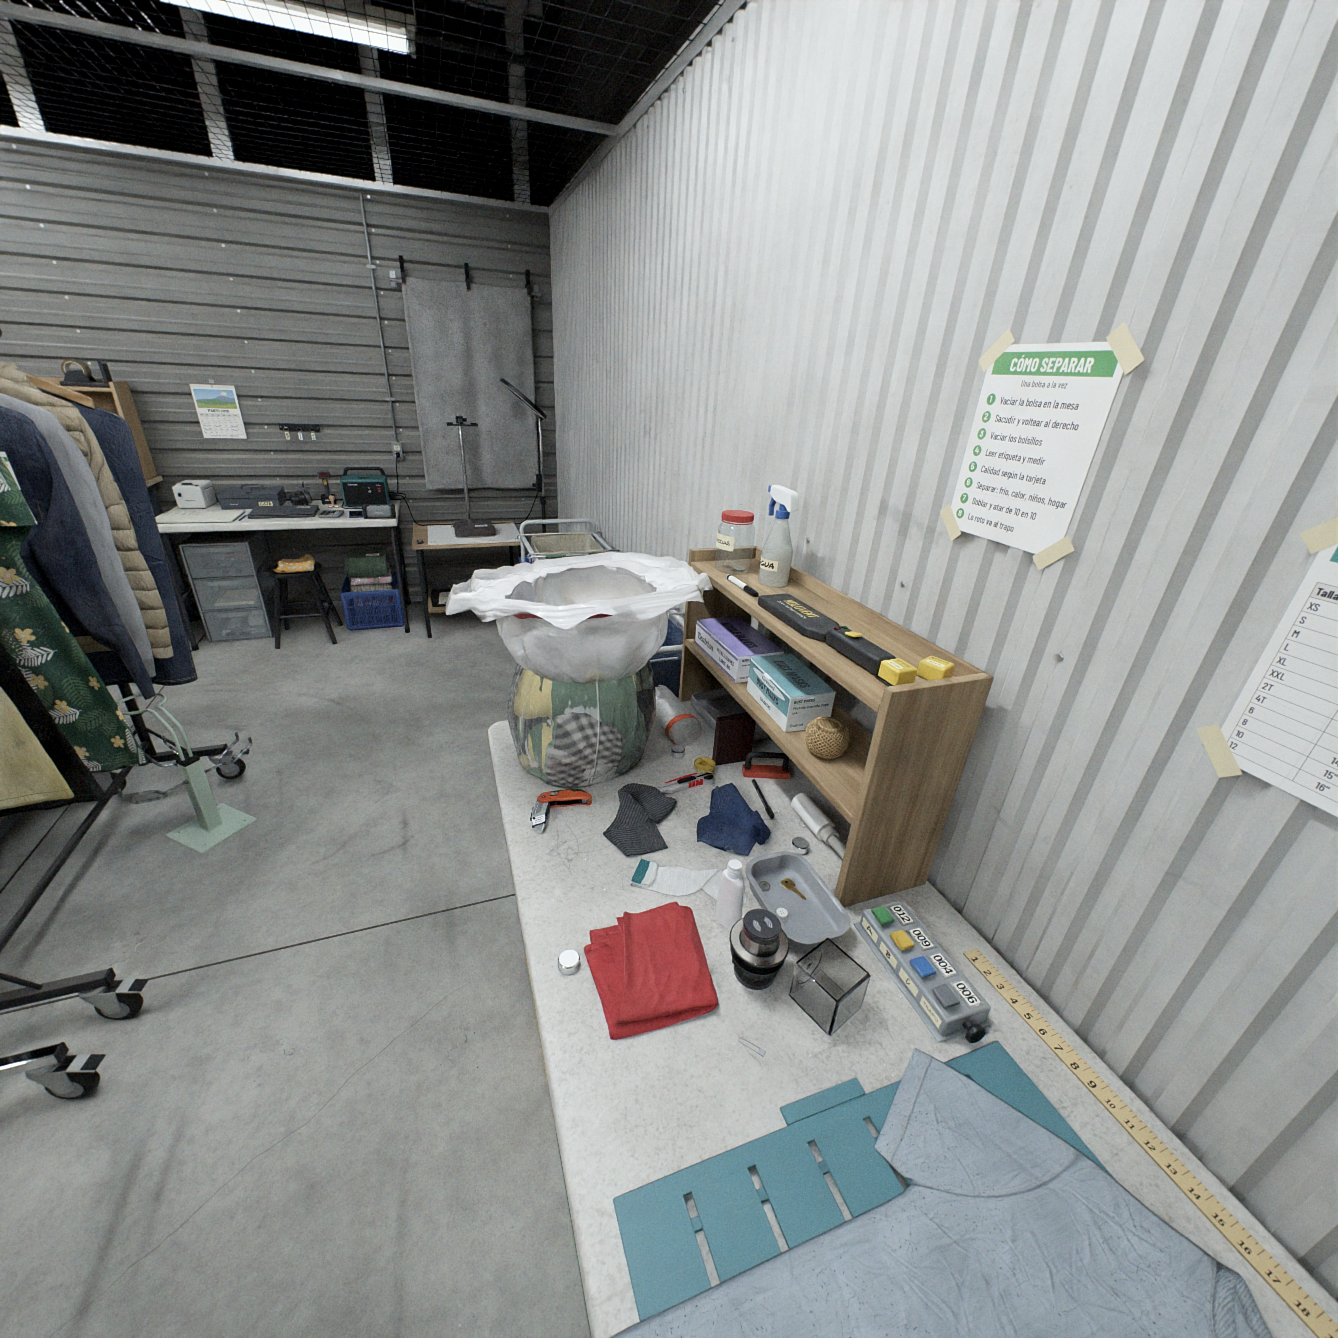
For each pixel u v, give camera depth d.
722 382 1.797
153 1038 1.540
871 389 1.208
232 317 3.382
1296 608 0.630
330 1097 1.436
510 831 1.222
